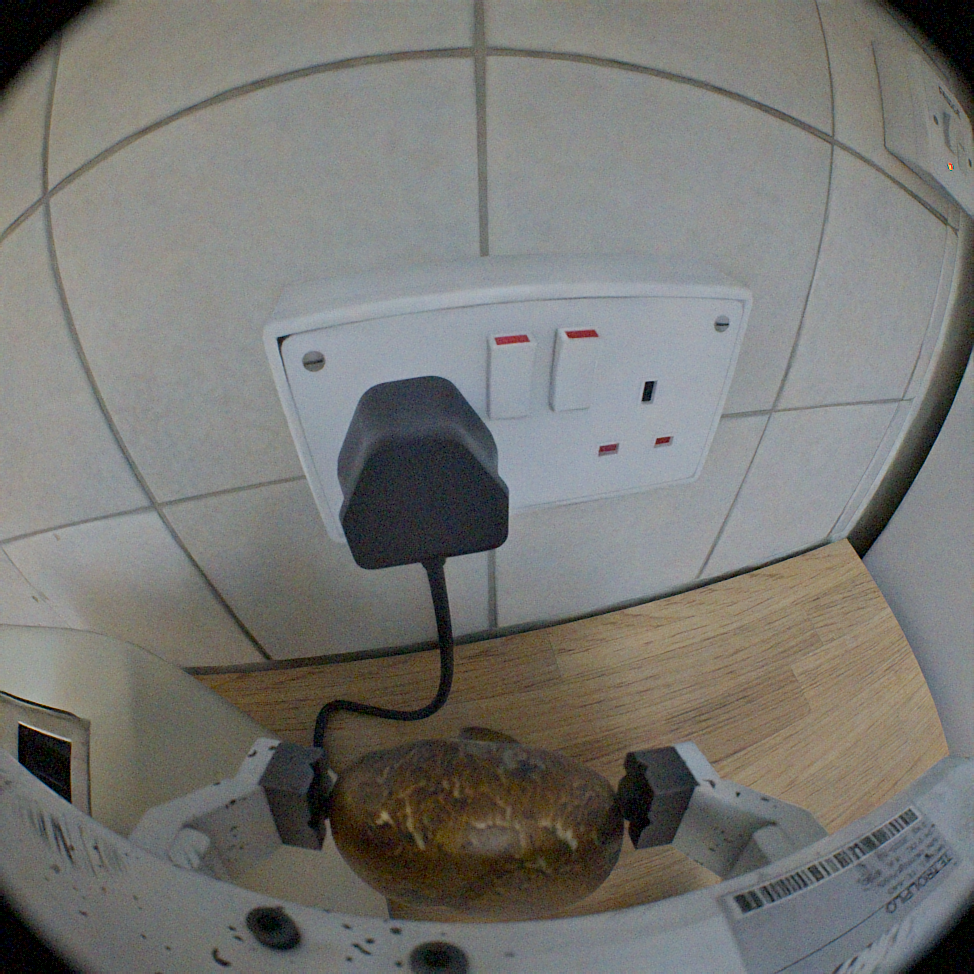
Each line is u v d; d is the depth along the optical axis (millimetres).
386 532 125
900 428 259
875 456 275
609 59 92
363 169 109
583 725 254
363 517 120
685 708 256
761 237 144
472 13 76
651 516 252
